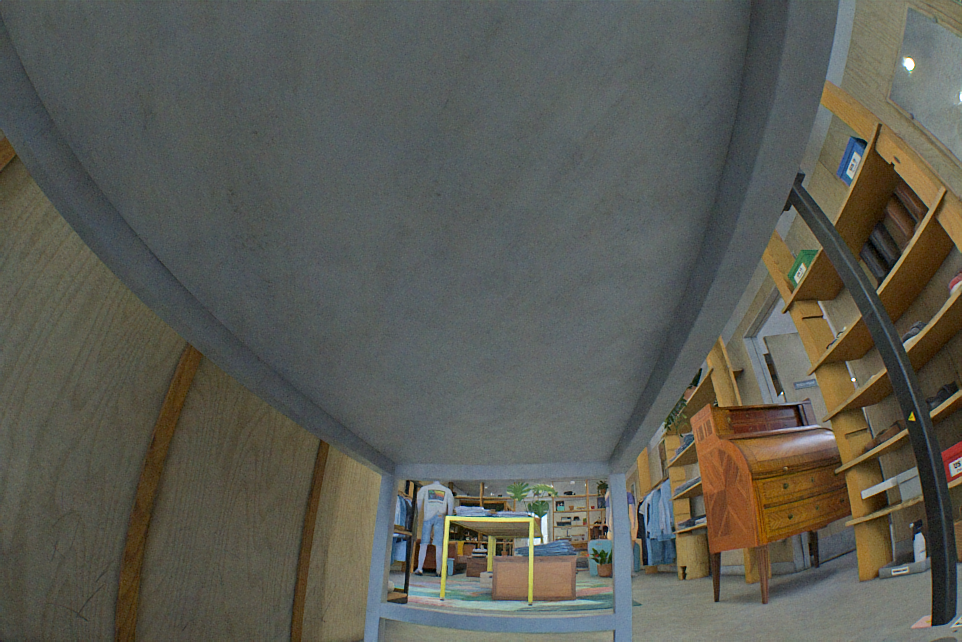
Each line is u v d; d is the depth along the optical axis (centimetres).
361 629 112.4
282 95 24.4
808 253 144.9
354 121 27.2
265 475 84.8
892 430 87.6
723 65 20.0
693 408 356.0
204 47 19.2
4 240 22.1
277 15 18.5
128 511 43.1
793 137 19.4
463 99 25.7
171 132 25.3
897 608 37.4
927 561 46.2
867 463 103.8
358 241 39.0
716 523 177.4
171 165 28.6
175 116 24.0
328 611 96.8
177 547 52.0
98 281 42.8
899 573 58.2
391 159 30.5
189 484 59.9
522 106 25.9
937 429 71.8
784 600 108.9
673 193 31.3
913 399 28.5
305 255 40.9
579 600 255.4
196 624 48.7
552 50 21.8
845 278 44.9
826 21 11.0
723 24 17.2
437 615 90.6
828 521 131.4
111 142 24.2
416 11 19.6
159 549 47.4
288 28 19.6
